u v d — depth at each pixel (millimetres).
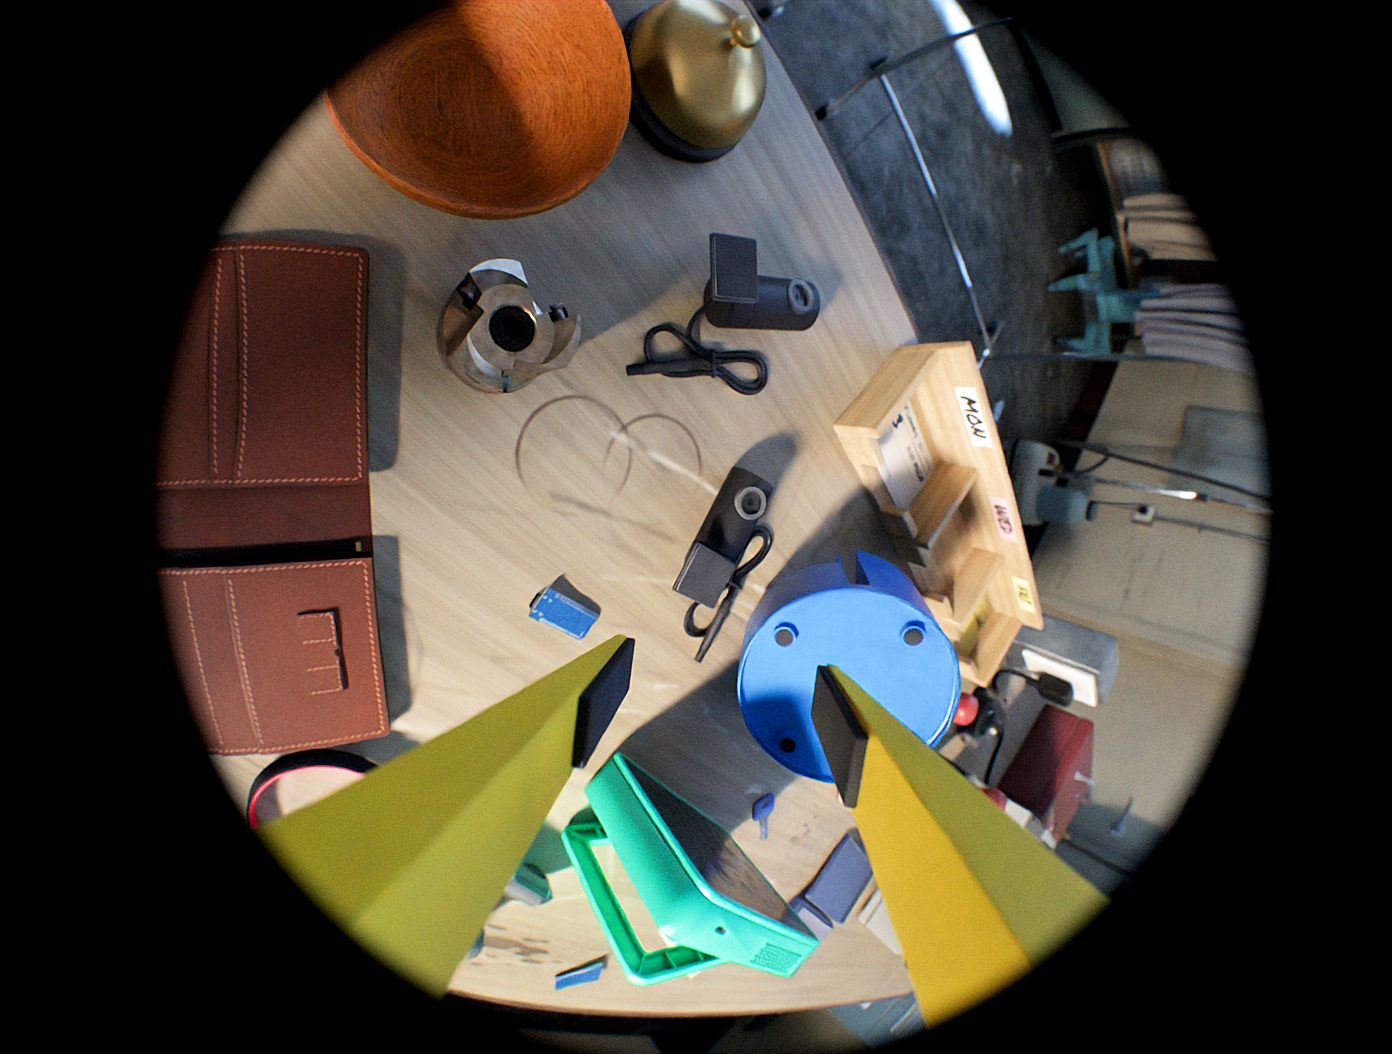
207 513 169
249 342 163
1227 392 2255
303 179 167
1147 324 1319
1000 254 2114
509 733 51
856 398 366
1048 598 2288
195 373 155
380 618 216
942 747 575
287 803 200
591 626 279
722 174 273
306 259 169
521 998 296
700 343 286
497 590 246
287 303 168
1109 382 2820
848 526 391
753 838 400
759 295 267
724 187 275
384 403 203
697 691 333
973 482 415
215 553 172
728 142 247
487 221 211
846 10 1392
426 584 226
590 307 246
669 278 267
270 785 195
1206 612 1792
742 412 312
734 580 327
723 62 210
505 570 246
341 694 204
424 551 223
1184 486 2120
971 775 507
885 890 51
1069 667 527
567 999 320
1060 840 1658
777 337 317
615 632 289
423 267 201
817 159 309
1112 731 1893
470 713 248
